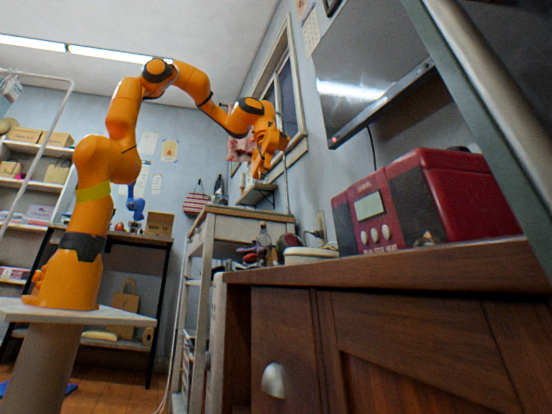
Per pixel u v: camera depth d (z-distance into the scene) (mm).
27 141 3387
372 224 420
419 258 242
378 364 285
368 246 424
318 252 608
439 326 230
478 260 196
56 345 636
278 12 2541
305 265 433
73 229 781
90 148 864
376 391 290
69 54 3508
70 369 643
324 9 1525
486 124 176
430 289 234
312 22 1720
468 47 133
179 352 1914
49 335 641
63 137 3462
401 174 371
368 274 298
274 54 2467
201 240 1537
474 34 135
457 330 216
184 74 1176
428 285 231
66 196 3153
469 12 182
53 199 3285
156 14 2844
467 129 675
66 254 742
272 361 521
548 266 137
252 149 1681
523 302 180
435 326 233
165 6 2750
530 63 144
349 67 1011
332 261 365
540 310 171
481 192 319
